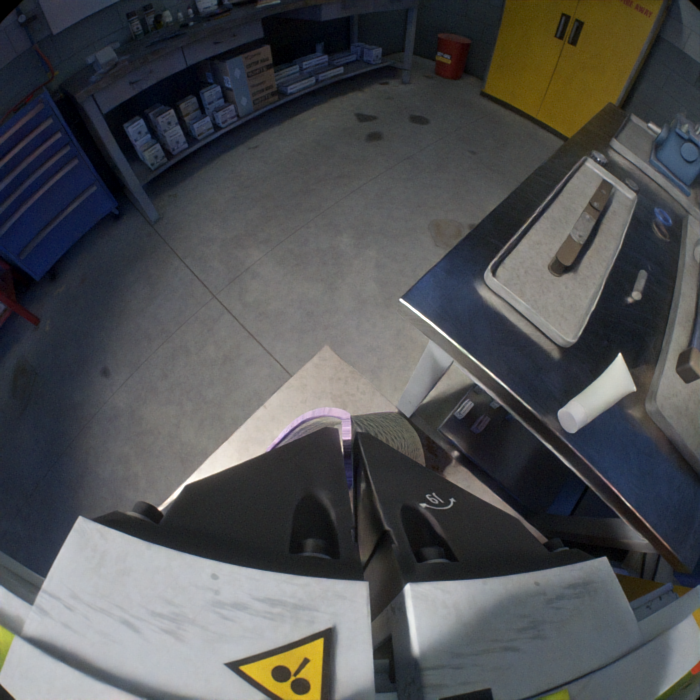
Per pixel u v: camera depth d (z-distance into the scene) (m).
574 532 0.602
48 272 1.391
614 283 0.471
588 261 0.481
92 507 1.015
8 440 1.086
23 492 0.995
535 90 1.798
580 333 0.404
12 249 1.062
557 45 1.368
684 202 0.583
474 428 0.937
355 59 2.000
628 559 0.461
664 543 0.303
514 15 1.373
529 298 0.448
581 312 0.441
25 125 0.742
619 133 0.717
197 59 1.041
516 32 1.487
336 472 0.072
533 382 0.404
